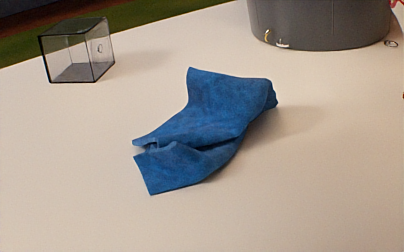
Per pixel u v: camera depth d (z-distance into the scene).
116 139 0.504
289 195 0.390
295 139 0.467
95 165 0.462
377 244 0.326
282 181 0.408
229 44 0.737
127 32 0.855
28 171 0.463
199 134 0.439
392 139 0.447
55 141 0.514
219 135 0.446
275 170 0.424
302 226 0.354
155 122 0.530
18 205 0.412
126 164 0.458
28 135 0.533
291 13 0.654
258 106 0.457
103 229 0.374
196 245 0.348
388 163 0.413
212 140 0.441
